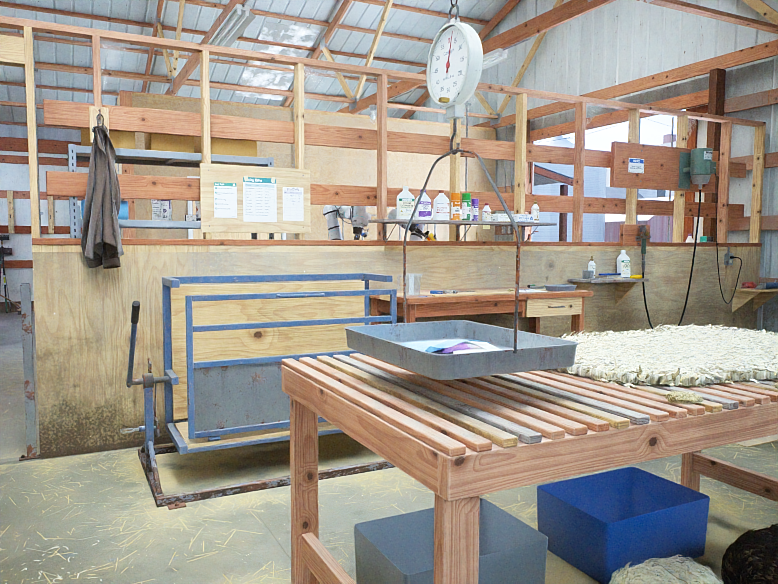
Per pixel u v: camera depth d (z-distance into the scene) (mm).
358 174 9265
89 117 3656
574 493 2771
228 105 8379
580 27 8670
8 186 11339
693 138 7214
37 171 3689
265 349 3792
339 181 9142
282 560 2532
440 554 1332
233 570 2453
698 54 7100
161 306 3928
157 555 2568
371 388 1772
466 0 9697
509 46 5943
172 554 2577
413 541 2421
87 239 3602
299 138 4251
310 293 3420
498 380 1883
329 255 4393
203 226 3998
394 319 3656
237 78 10866
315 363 2137
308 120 8875
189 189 4048
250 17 5065
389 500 3128
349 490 3252
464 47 1628
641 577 1978
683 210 5928
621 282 5535
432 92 1775
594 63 8446
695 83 7132
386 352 1658
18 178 11398
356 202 4563
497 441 1335
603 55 8305
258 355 3775
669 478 3438
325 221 9091
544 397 1679
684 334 2586
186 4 8936
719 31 6849
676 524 2489
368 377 1917
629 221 5686
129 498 3139
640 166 5577
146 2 8798
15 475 3441
